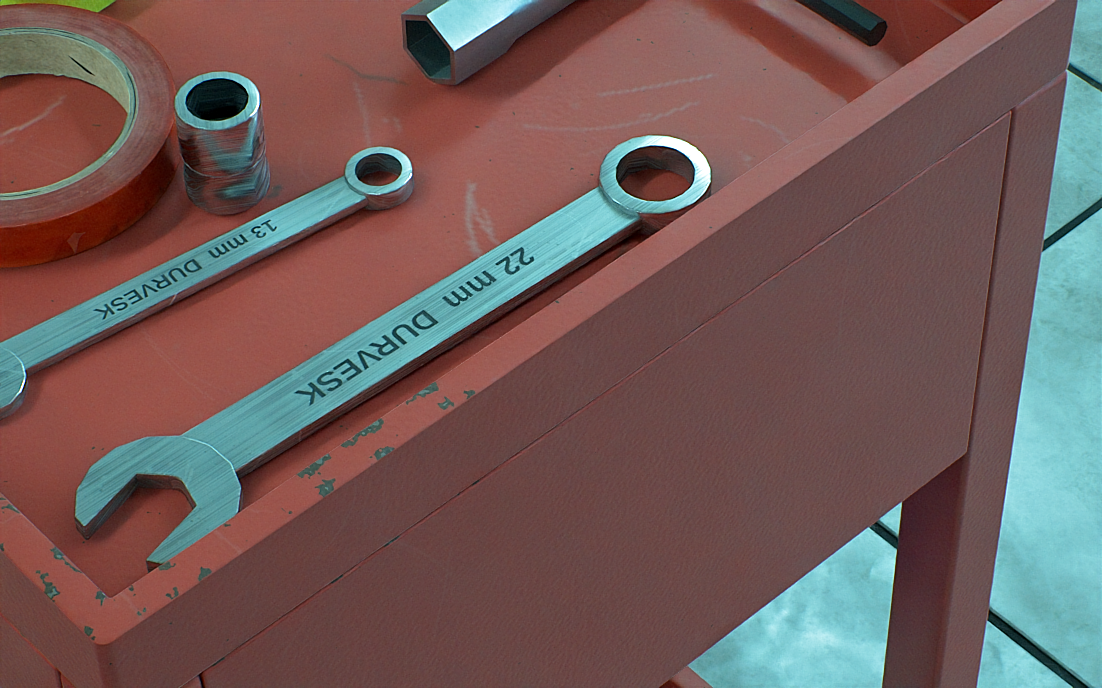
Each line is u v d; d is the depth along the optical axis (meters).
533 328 0.886
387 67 1.017
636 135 0.992
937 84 0.958
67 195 0.952
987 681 1.755
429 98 1.006
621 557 0.988
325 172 0.983
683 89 1.007
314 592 0.869
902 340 1.042
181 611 0.827
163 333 0.936
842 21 1.007
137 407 0.915
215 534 0.836
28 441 0.906
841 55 1.017
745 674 1.762
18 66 1.015
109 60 0.995
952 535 1.171
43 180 0.983
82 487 0.885
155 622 0.822
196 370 0.925
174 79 1.015
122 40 1.001
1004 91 0.992
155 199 0.972
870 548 1.823
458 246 0.959
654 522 0.990
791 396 1.008
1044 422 1.889
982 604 1.226
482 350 0.881
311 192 0.968
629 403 0.935
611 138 0.991
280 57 1.021
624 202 0.956
